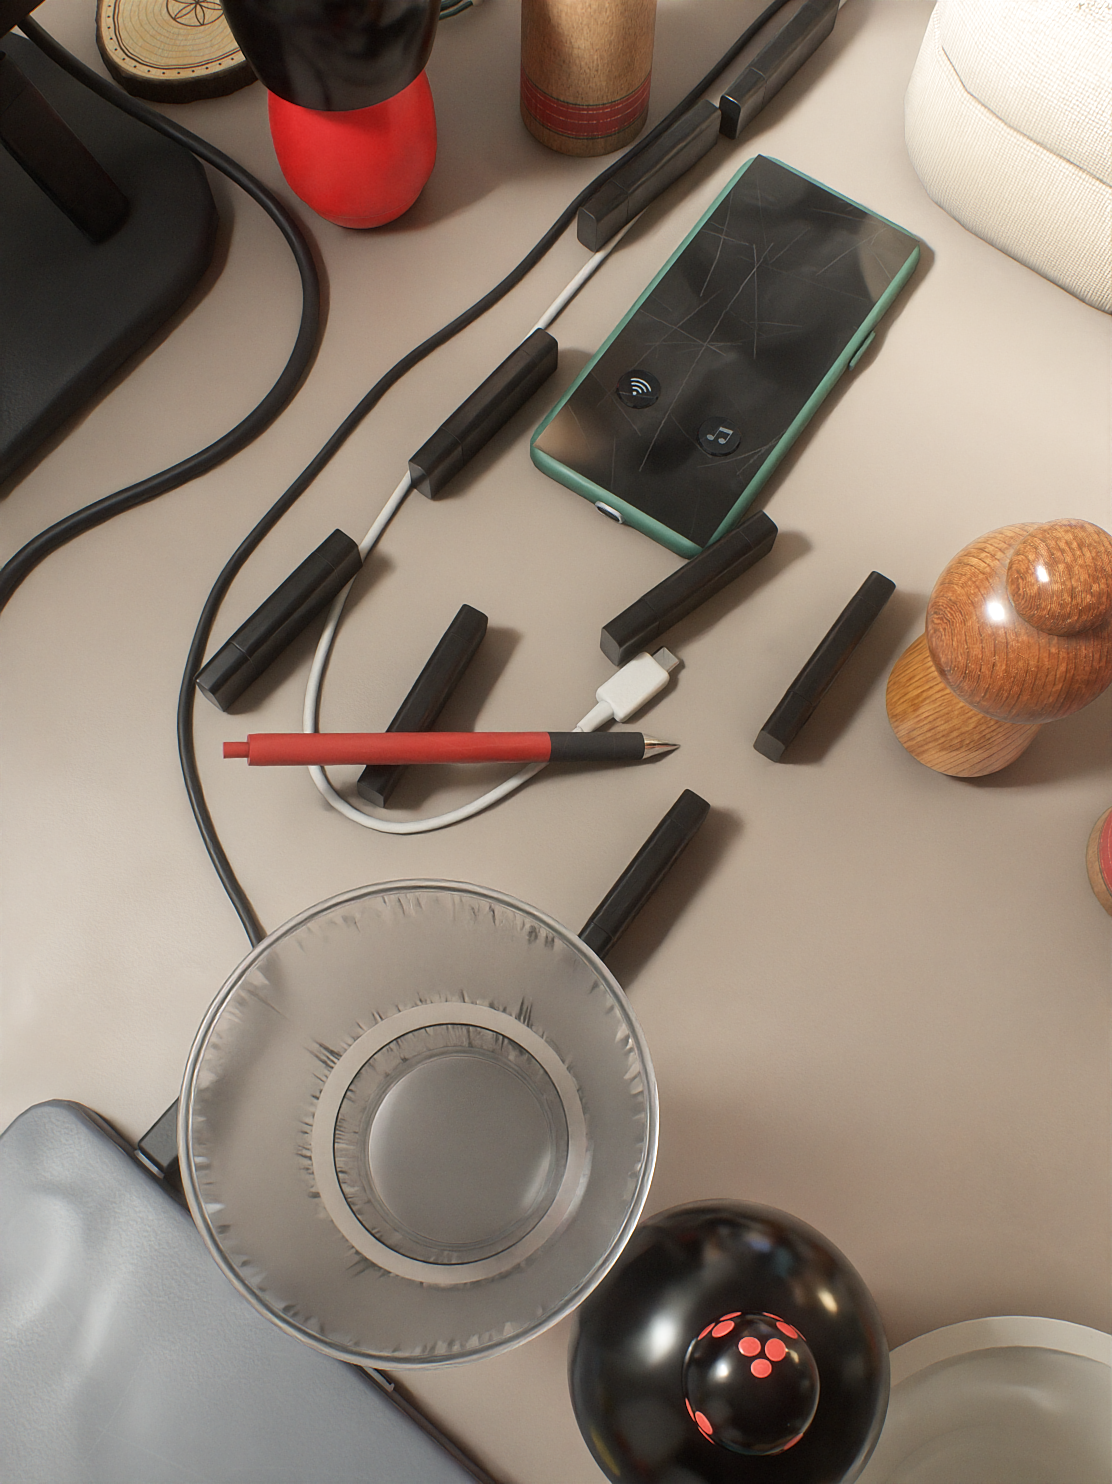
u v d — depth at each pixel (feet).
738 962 1.432
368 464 1.599
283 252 1.684
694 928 1.442
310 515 1.578
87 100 1.690
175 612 1.540
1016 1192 1.367
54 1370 1.231
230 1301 1.251
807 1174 1.370
